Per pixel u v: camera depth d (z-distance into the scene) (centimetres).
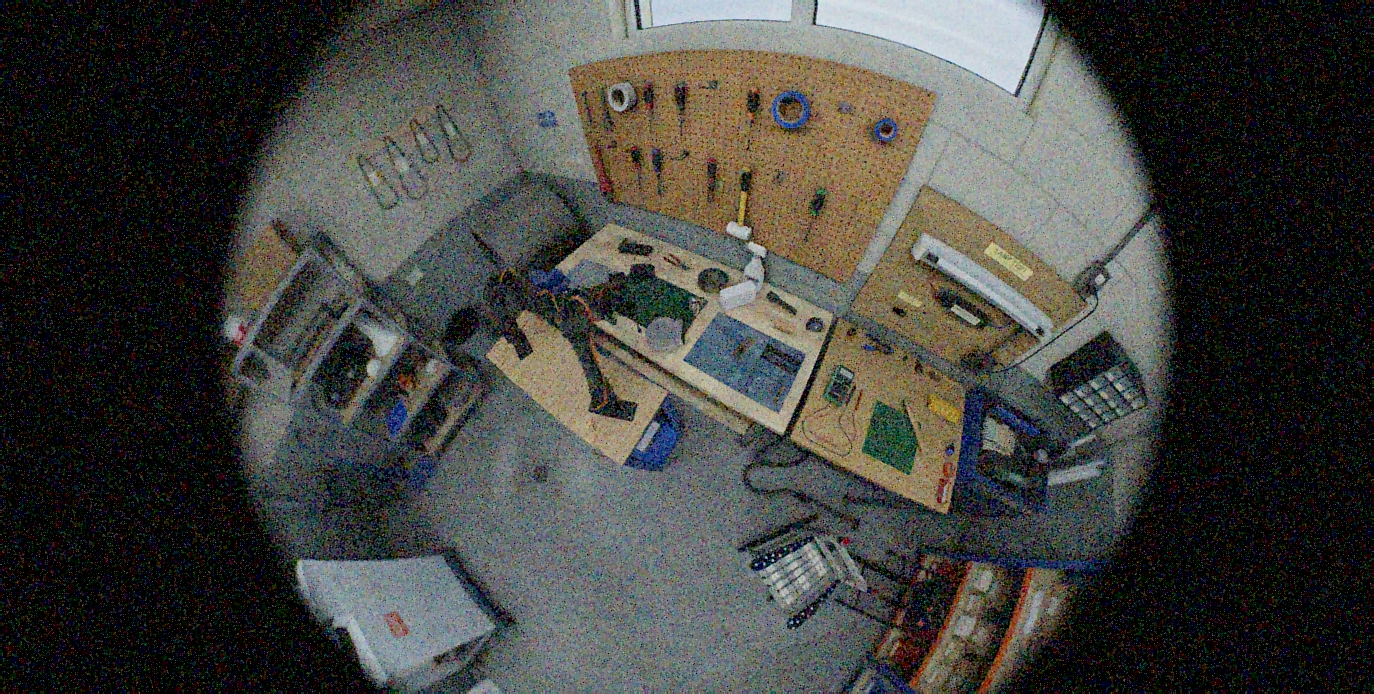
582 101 91.3
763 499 148.3
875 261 84.6
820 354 136.3
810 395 96.2
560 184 158.7
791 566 104.4
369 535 86.1
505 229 129.6
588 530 138.0
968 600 54.9
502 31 66.4
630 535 137.4
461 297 173.6
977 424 75.8
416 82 64.7
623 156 109.3
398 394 125.5
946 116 37.2
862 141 55.9
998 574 56.6
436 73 71.3
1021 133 25.3
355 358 89.8
